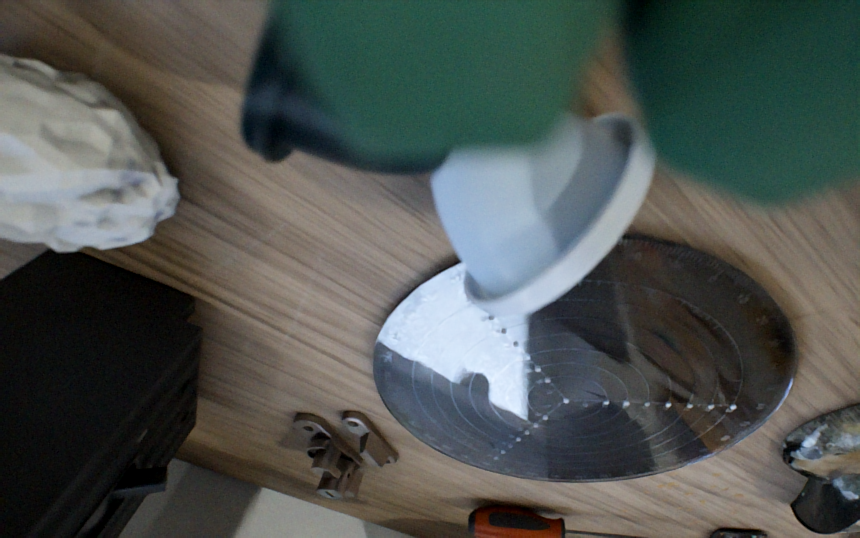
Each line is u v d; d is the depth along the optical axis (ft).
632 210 0.239
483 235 0.266
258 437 0.890
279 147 0.285
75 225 0.342
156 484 0.540
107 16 0.337
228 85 0.367
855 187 0.378
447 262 0.489
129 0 0.328
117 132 0.340
